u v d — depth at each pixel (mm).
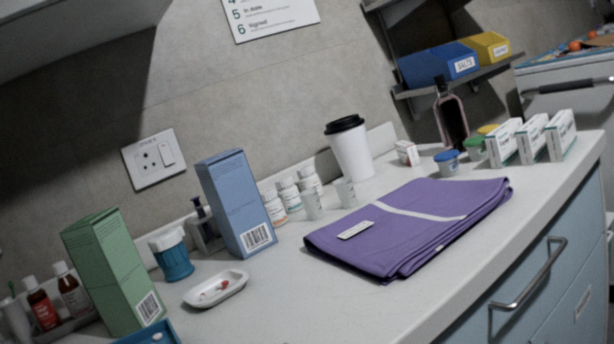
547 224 539
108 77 774
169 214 838
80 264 498
